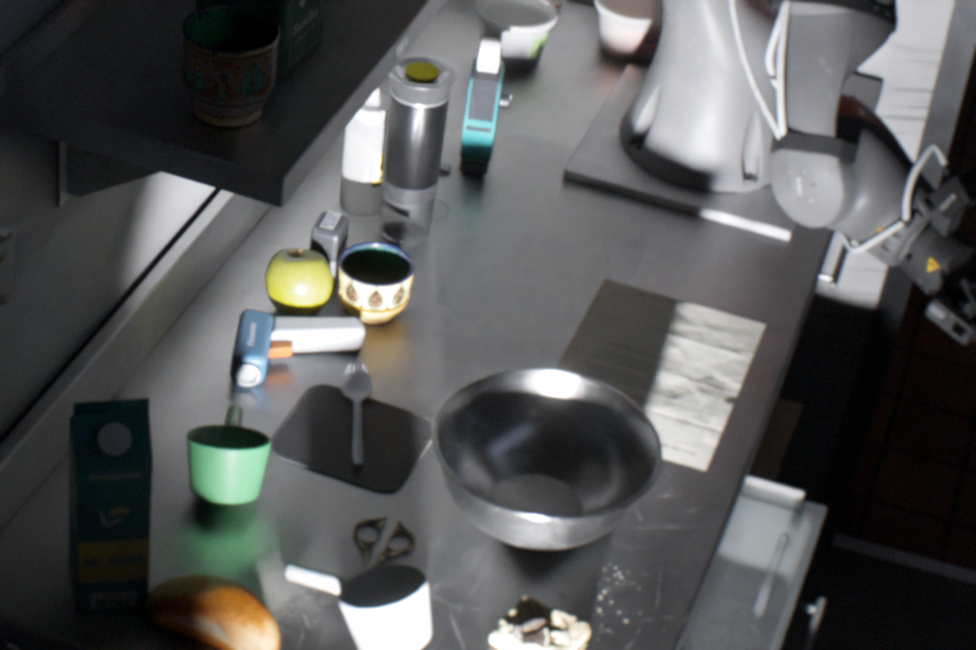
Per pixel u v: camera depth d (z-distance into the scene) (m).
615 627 1.959
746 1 2.586
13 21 1.861
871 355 3.153
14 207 1.962
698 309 2.429
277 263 2.373
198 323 2.379
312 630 1.951
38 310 2.075
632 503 2.009
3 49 1.857
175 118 1.826
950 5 2.845
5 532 2.057
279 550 2.050
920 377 3.736
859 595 3.217
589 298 2.445
